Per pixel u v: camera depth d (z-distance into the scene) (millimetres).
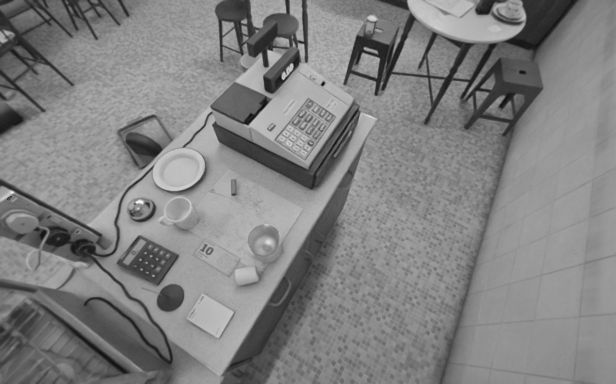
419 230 1881
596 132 1277
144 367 655
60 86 2418
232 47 2726
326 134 925
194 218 874
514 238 1490
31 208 624
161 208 931
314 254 1575
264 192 967
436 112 2393
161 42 2733
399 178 2070
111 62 2579
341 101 990
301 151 874
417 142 2234
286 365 1496
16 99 2335
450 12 1776
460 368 1374
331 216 1444
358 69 2625
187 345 746
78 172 2021
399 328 1596
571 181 1274
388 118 2346
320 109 954
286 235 898
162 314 780
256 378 1466
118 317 819
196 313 776
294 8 3067
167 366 748
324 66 2632
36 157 2071
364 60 2688
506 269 1419
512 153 2088
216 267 844
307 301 1651
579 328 880
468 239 1860
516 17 1739
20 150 2097
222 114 898
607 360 756
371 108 2395
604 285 872
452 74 1905
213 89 2451
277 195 963
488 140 2263
